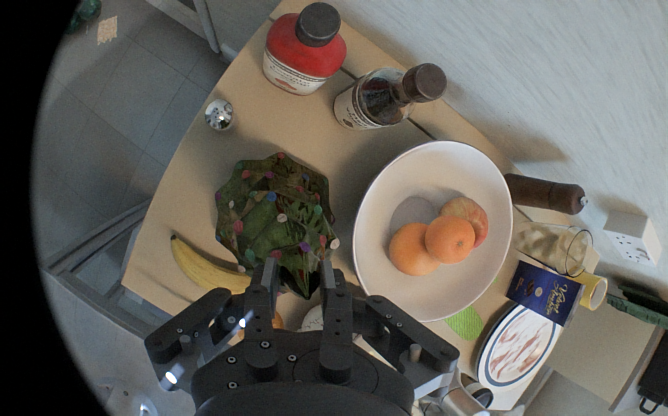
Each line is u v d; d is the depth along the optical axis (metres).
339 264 0.468
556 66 0.286
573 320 1.229
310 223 0.258
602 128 0.324
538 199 0.486
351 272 0.477
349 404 0.066
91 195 0.805
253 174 0.335
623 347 0.956
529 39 0.275
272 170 0.352
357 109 0.340
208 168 0.378
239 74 0.380
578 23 0.217
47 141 0.674
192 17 0.900
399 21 0.366
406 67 0.474
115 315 0.327
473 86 0.421
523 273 0.594
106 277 0.847
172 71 0.906
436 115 0.507
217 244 0.392
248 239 0.236
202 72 0.958
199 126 0.366
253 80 0.389
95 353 0.288
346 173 0.458
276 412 0.057
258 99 0.395
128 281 0.334
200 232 0.380
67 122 0.719
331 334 0.119
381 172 0.376
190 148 0.364
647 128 0.266
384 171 0.409
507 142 0.520
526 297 0.565
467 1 0.273
